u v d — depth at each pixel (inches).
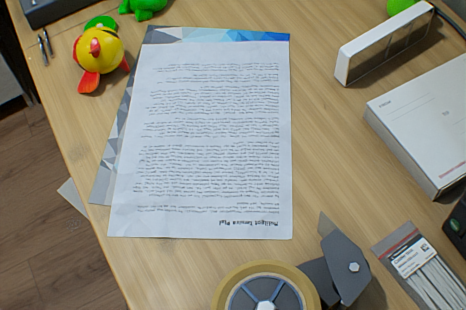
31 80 68.23
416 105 23.95
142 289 21.29
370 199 22.86
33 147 68.82
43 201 64.30
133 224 22.84
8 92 67.13
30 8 28.76
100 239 22.58
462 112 23.61
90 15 30.29
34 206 63.99
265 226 22.44
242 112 25.64
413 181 23.19
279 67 26.97
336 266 18.99
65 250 60.60
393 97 24.26
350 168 23.74
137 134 25.34
